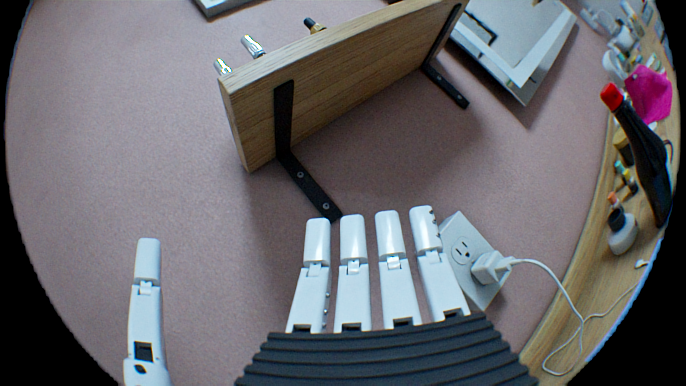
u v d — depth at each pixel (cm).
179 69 39.7
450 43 55.4
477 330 6.4
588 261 33.4
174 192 30.6
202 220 29.8
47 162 26.4
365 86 38.0
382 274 12.2
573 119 53.3
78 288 20.0
